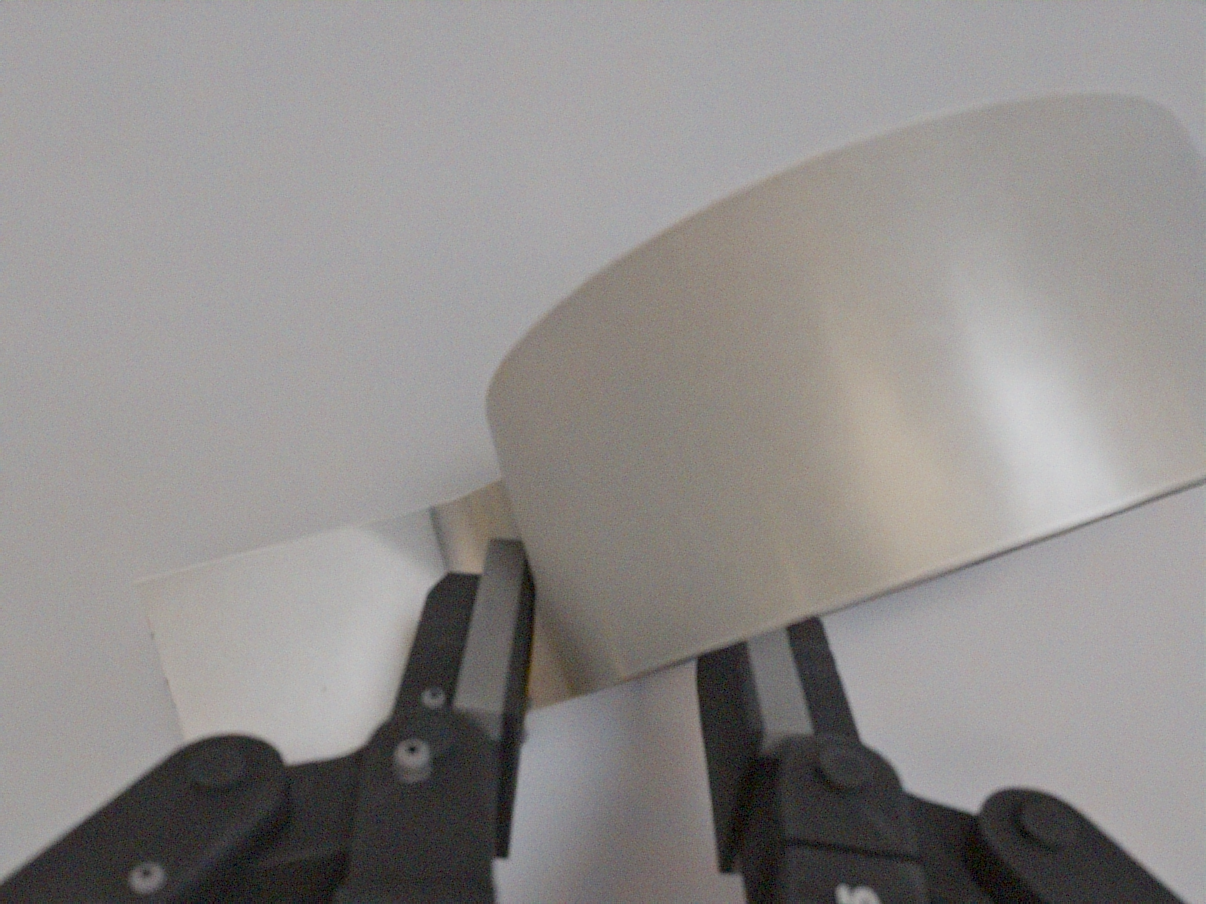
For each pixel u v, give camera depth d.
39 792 0.131
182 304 0.156
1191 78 0.221
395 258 0.166
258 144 0.168
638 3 0.194
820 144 0.192
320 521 0.150
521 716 0.112
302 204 0.166
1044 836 0.084
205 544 0.146
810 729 0.098
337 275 0.163
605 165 0.180
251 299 0.159
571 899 0.140
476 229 0.171
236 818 0.080
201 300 0.157
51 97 0.163
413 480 0.155
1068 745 0.162
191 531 0.146
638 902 0.142
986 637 0.166
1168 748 0.166
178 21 0.173
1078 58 0.215
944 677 0.162
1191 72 0.222
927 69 0.204
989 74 0.207
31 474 0.144
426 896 0.070
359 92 0.175
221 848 0.077
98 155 0.162
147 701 0.137
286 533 0.148
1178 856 0.160
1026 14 0.216
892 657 0.161
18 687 0.134
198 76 0.170
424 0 0.184
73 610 0.139
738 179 0.185
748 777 0.101
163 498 0.146
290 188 0.166
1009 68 0.209
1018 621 0.168
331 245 0.165
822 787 0.089
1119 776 0.163
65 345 0.151
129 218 0.159
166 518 0.146
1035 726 0.162
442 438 0.158
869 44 0.203
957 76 0.205
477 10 0.186
